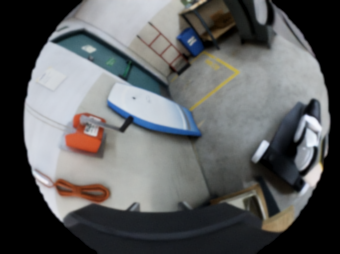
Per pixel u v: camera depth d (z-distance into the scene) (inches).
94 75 23.42
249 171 27.43
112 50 47.71
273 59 29.78
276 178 19.99
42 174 3.80
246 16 25.05
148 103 33.49
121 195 13.54
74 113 14.21
